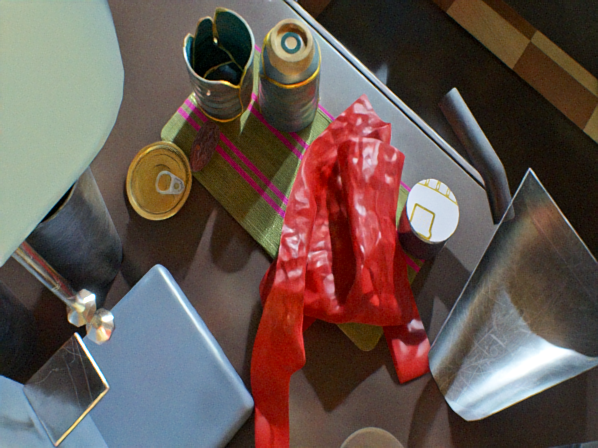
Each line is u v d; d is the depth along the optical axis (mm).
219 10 579
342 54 683
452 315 558
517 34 1861
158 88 654
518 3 1745
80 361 359
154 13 690
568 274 593
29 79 113
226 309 570
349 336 563
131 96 648
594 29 1606
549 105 1767
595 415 552
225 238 596
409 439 536
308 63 572
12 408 315
